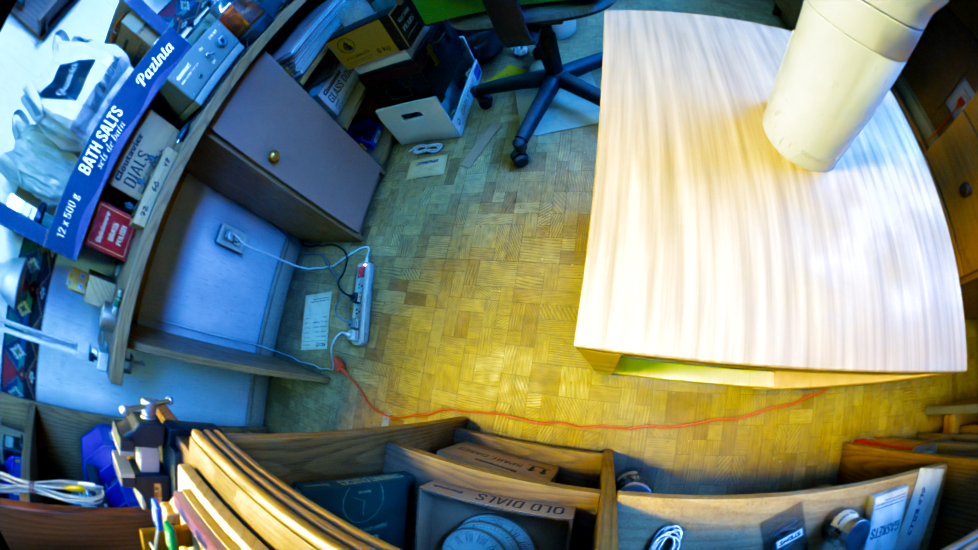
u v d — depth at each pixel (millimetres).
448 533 409
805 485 517
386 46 761
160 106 412
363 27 688
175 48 360
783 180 224
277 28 539
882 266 173
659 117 275
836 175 208
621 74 304
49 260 256
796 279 200
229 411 863
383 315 982
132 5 200
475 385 838
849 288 182
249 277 976
